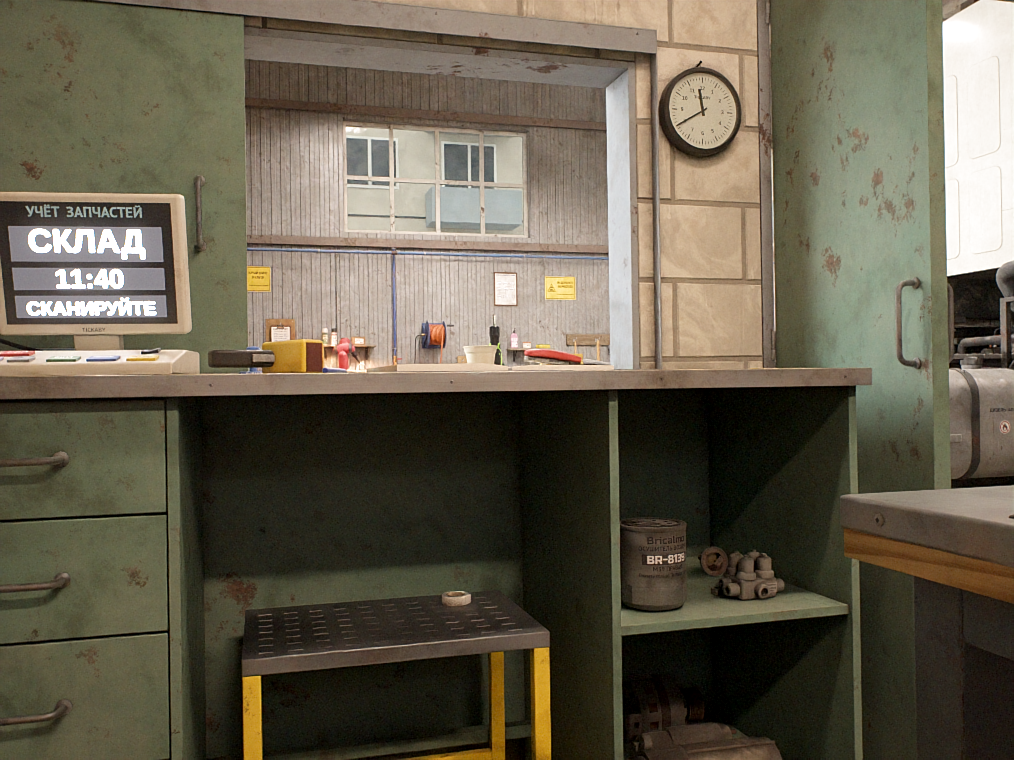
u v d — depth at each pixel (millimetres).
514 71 2220
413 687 2047
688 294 2254
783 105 2254
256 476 1957
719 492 2203
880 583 1886
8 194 1552
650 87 2230
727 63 2289
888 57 1834
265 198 10627
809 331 2149
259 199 10616
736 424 2120
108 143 1862
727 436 2161
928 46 1718
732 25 2294
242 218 1933
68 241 1578
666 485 2222
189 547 1559
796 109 2193
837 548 1754
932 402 1716
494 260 11384
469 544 2085
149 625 1372
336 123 10869
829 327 2063
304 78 10770
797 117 2189
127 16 1874
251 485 1954
